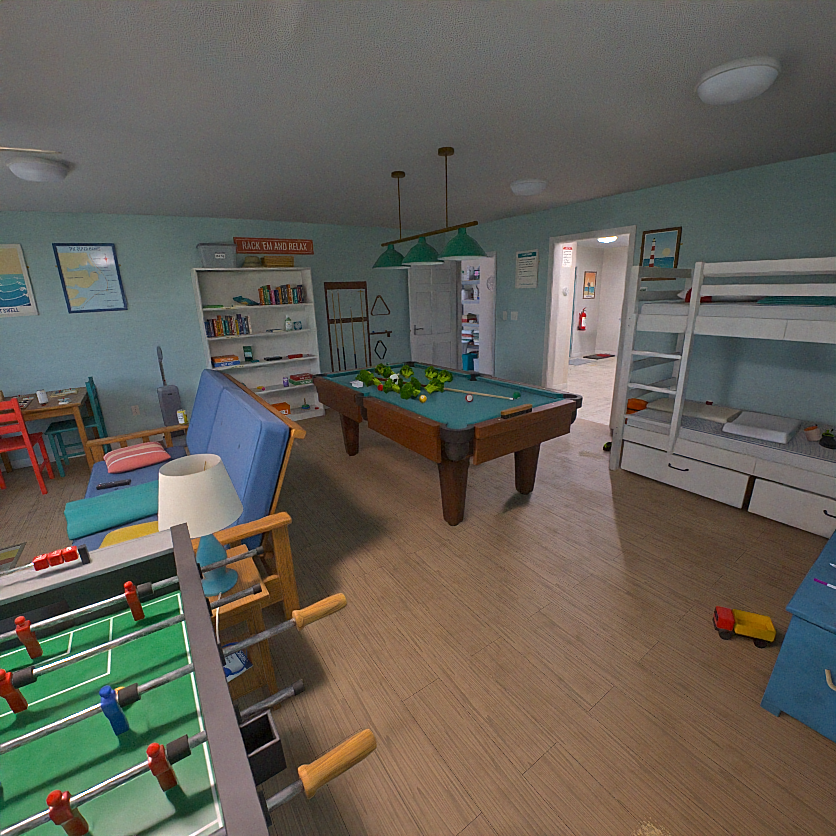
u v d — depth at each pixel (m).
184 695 0.745
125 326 4.171
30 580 0.881
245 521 1.714
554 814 1.155
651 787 1.205
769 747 1.285
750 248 3.140
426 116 2.098
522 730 1.404
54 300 3.789
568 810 1.162
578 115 2.117
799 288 2.223
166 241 4.203
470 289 8.620
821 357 2.908
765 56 1.523
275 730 0.563
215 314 4.631
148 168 2.672
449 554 2.415
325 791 1.237
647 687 1.535
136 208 3.753
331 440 4.421
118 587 0.949
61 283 3.777
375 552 2.458
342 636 1.845
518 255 5.078
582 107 2.021
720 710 1.424
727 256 3.282
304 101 1.877
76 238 3.775
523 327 5.258
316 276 5.202
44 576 0.895
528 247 4.942
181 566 0.920
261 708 0.634
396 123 2.174
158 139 2.206
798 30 1.346
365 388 3.427
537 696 1.527
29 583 0.871
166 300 4.329
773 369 3.173
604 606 1.960
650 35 1.415
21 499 3.247
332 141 2.395
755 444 2.593
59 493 3.343
